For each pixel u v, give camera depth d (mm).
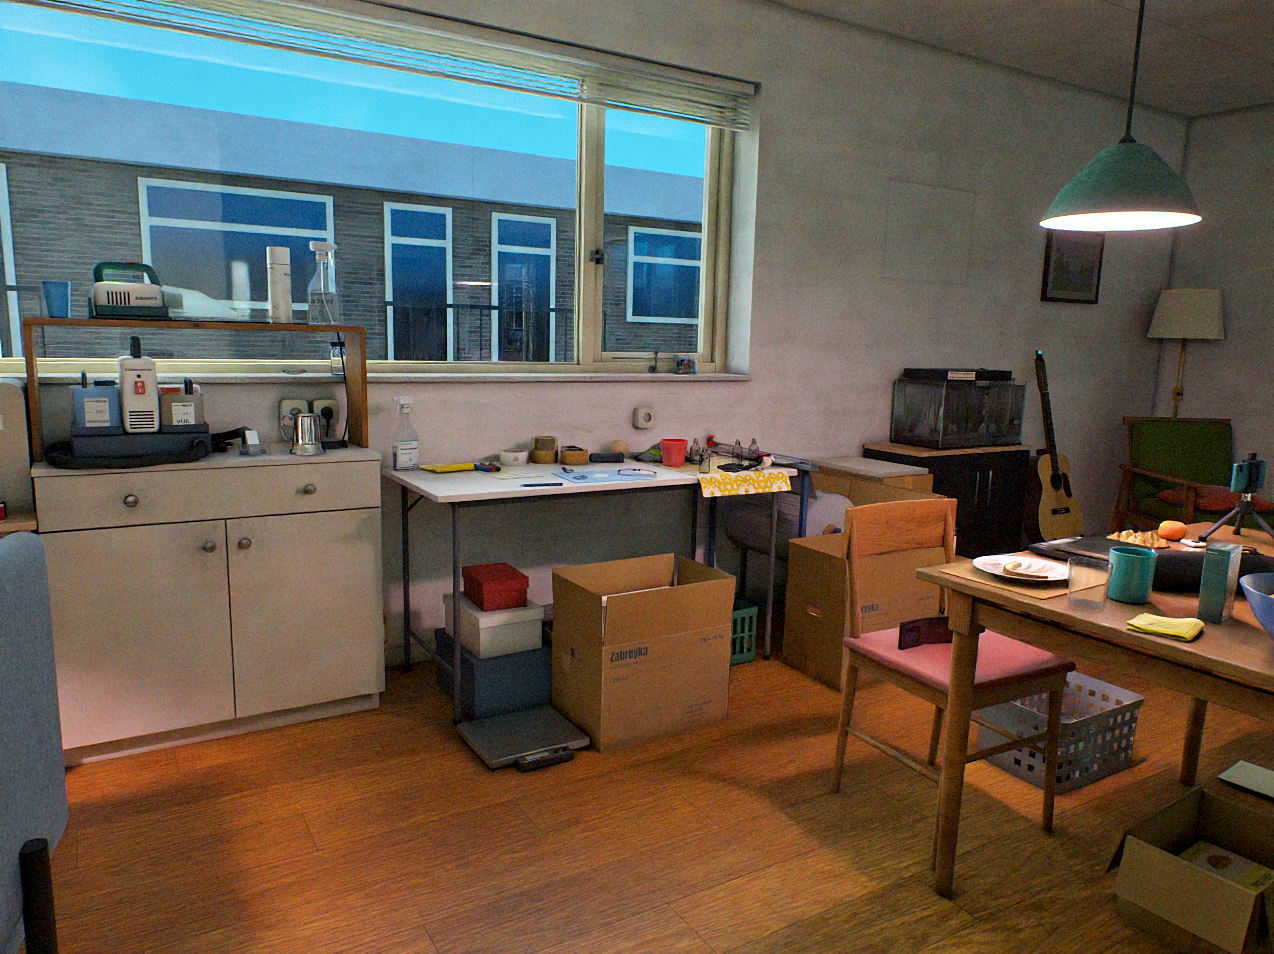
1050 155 4819
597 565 2960
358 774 2509
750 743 2765
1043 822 2314
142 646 2517
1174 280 5566
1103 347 5341
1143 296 5474
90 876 2017
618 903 1970
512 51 3269
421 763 2583
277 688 2731
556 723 2787
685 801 2410
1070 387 5234
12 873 990
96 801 2333
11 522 2294
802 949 1837
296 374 3054
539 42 3278
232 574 2612
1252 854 2067
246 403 2929
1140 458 5106
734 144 3961
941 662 2209
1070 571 1871
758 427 4063
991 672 2150
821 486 4041
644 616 2672
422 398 3233
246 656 2668
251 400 2936
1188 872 1836
